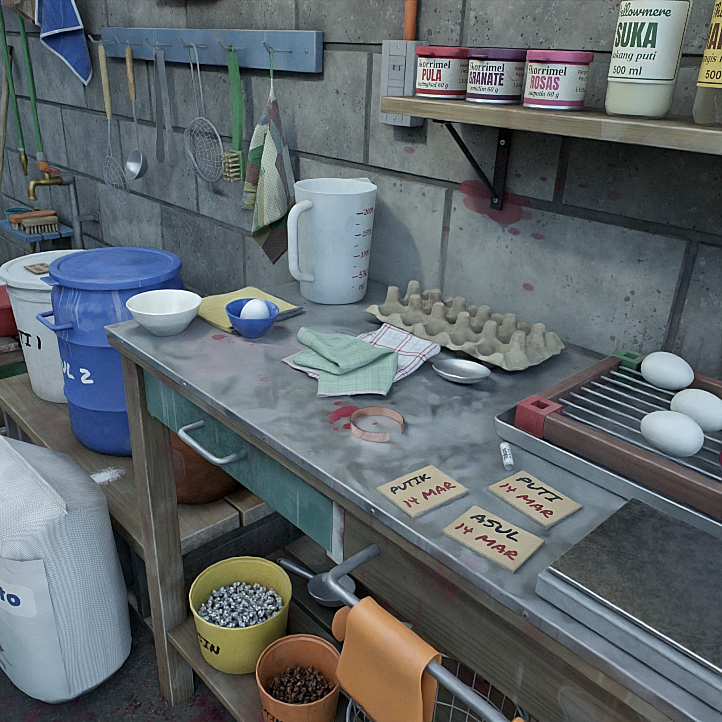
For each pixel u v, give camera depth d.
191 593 1.200
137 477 1.155
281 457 0.763
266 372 0.915
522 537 0.614
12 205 2.758
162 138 1.653
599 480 0.692
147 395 1.059
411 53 1.060
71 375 1.544
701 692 0.464
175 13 1.563
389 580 0.717
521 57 0.848
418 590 0.685
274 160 1.300
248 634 1.141
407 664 0.584
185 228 1.788
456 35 1.034
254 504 1.468
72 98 2.082
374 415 0.818
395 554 0.697
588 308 0.992
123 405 1.548
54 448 1.639
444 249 1.169
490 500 0.671
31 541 1.167
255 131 1.322
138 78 1.760
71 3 1.799
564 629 0.523
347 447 0.750
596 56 0.894
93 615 1.280
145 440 1.096
